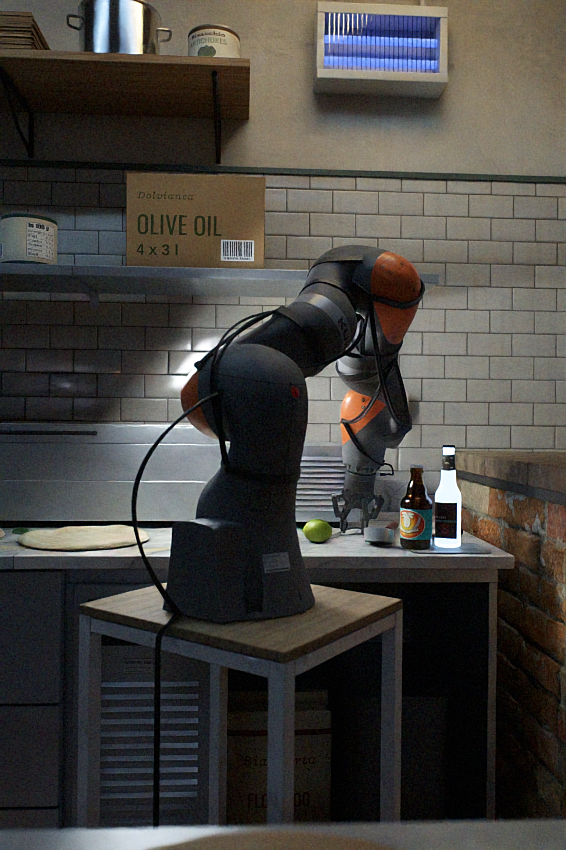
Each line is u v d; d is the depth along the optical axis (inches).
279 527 46.57
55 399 91.37
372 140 93.94
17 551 61.58
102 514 75.12
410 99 94.22
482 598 65.75
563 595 60.19
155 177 80.46
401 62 91.50
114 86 83.84
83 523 78.63
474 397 94.47
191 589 44.72
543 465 62.82
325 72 89.02
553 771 61.21
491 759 64.11
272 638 40.81
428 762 65.51
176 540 45.47
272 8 93.16
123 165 91.55
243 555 45.25
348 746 68.32
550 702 62.26
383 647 49.91
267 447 45.31
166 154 92.41
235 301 92.67
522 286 94.83
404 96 93.82
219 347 48.77
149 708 61.48
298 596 46.39
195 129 92.62
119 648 61.42
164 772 61.46
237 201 81.03
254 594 45.49
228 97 86.36
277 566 45.89
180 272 79.64
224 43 83.37
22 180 91.14
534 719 65.98
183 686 61.53
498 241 94.69
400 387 63.49
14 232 79.90
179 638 42.88
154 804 42.07
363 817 65.39
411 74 89.64
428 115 94.36
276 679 38.67
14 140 91.31
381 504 71.62
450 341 94.28
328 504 76.29
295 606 45.90
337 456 76.53
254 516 45.78
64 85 83.73
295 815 70.92
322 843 18.82
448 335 94.26
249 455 45.38
